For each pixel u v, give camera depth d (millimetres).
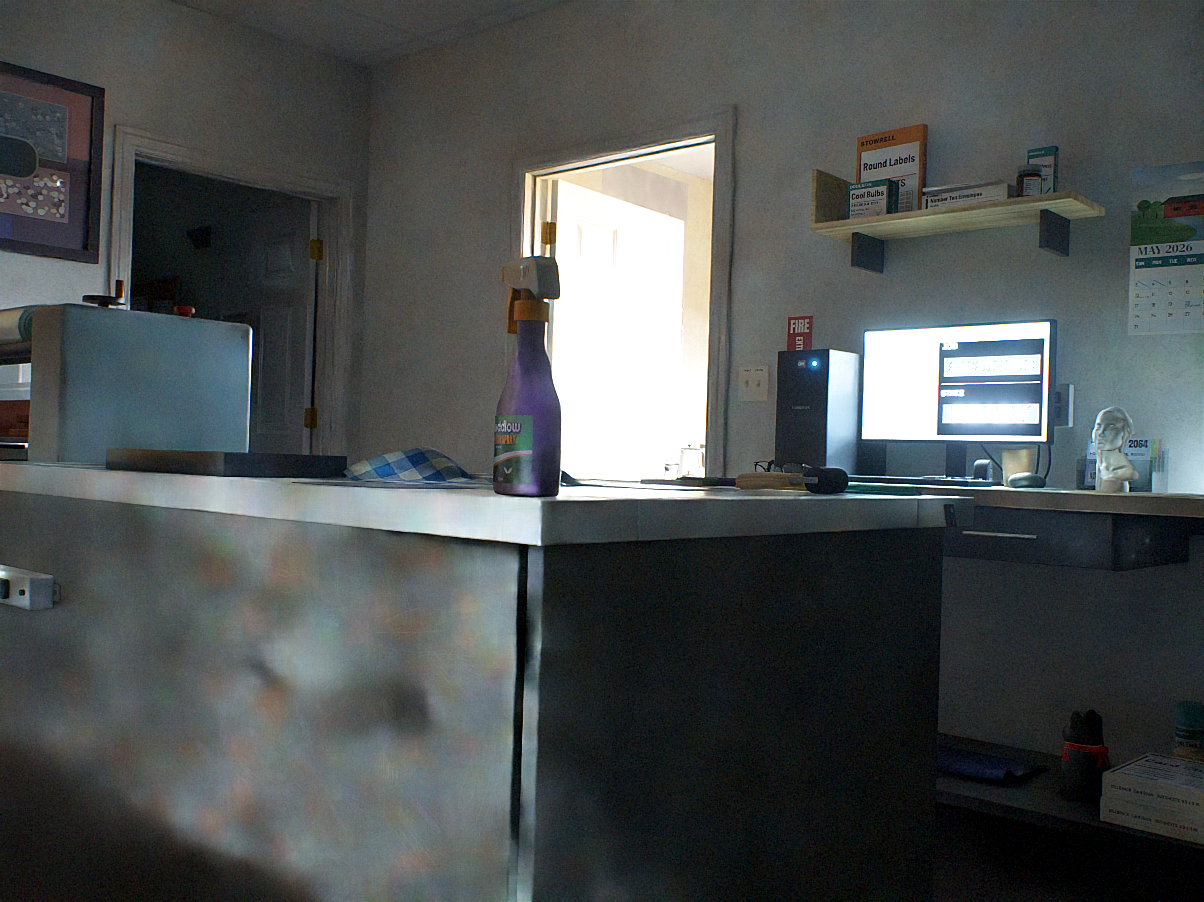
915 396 3177
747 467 3794
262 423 5383
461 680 1084
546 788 1040
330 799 1216
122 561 1541
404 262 5021
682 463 6601
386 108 5136
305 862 1243
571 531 1022
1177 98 2945
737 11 3872
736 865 1261
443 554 1106
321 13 4585
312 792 1238
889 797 1516
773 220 3753
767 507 1249
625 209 4963
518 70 4575
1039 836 3001
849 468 3262
